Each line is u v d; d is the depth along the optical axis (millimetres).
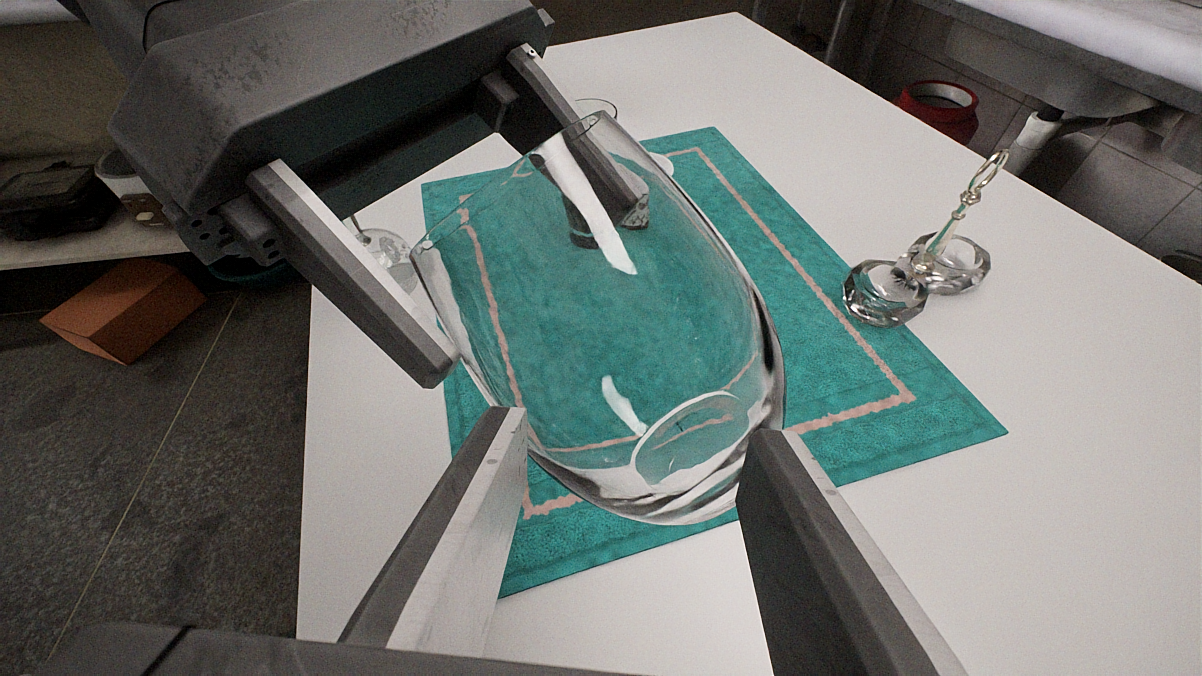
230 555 1109
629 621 284
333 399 395
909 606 55
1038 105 1235
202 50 98
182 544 1131
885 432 348
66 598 1068
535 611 289
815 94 692
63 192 1331
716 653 272
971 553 298
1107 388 367
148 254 1334
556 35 1562
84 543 1144
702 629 279
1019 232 484
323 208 110
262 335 1542
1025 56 799
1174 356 382
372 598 51
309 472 354
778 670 72
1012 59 818
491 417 93
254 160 106
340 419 382
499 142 648
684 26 885
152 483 1233
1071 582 286
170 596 1060
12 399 1426
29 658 998
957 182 542
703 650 273
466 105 163
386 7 119
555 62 809
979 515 313
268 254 118
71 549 1136
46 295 1714
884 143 600
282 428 1318
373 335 125
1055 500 316
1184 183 1025
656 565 302
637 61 795
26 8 862
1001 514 312
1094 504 314
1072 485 322
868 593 56
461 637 63
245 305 1634
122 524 1168
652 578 298
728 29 865
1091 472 327
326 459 360
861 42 1676
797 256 471
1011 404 362
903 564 296
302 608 297
